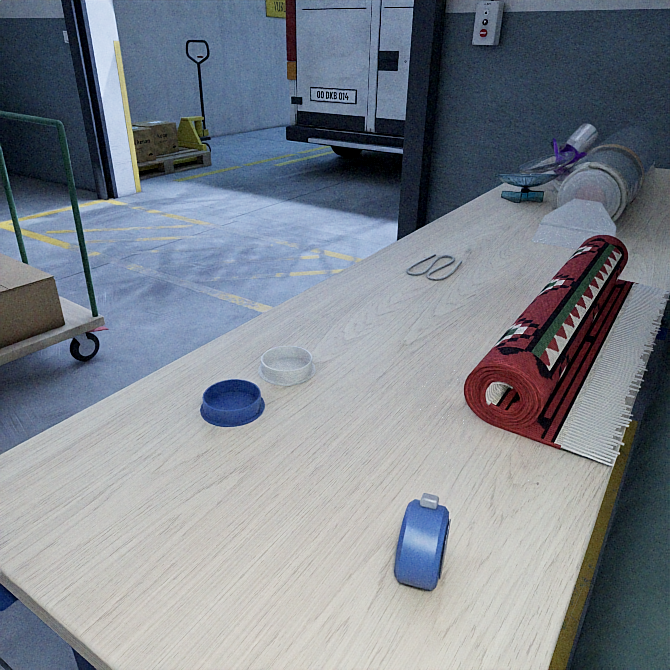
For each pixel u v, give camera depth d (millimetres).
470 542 510
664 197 1711
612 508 1641
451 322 916
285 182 5436
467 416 684
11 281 2087
